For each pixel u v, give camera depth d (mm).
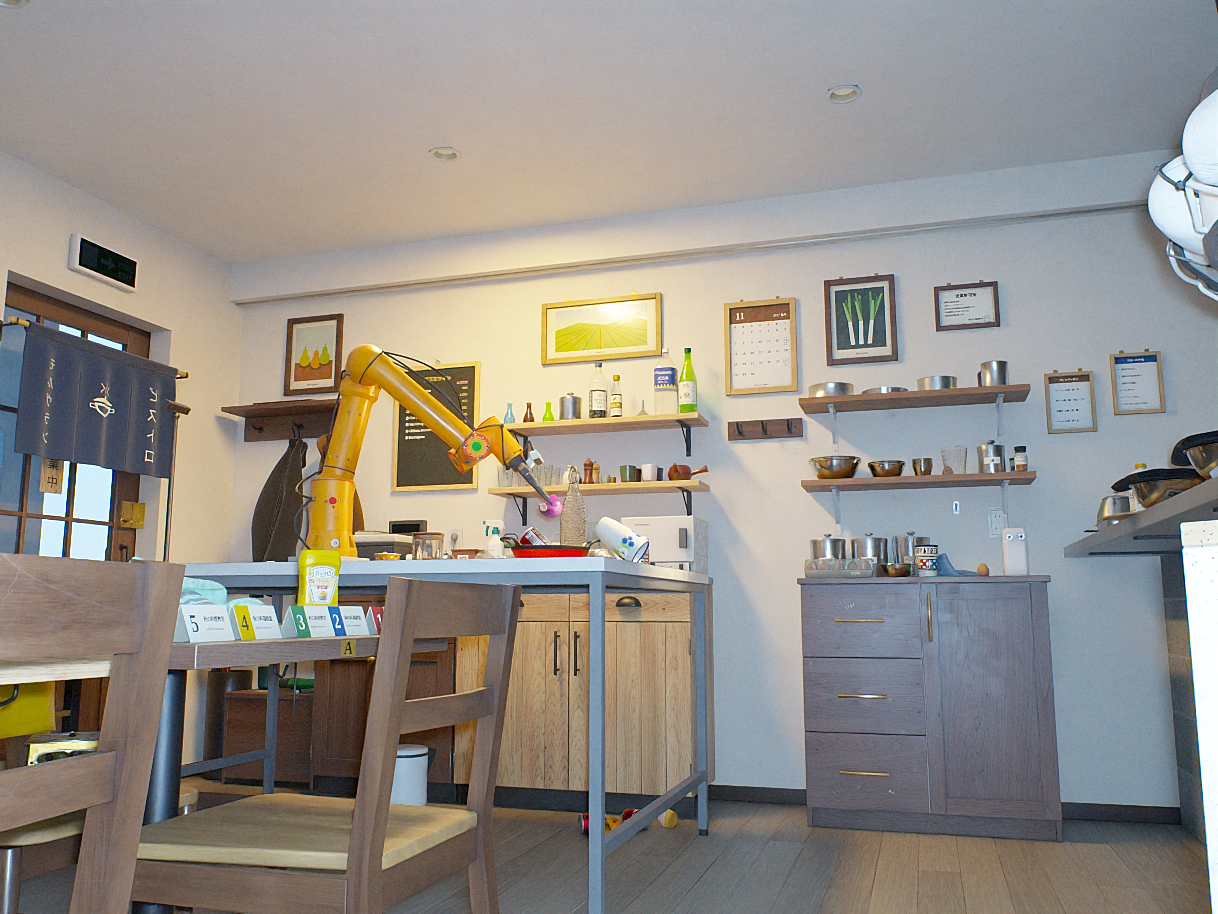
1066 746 3674
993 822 3353
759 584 4105
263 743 4339
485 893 1522
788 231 4165
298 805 1584
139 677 838
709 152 3799
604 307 4489
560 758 3809
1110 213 3893
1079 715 3676
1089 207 3836
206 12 2901
